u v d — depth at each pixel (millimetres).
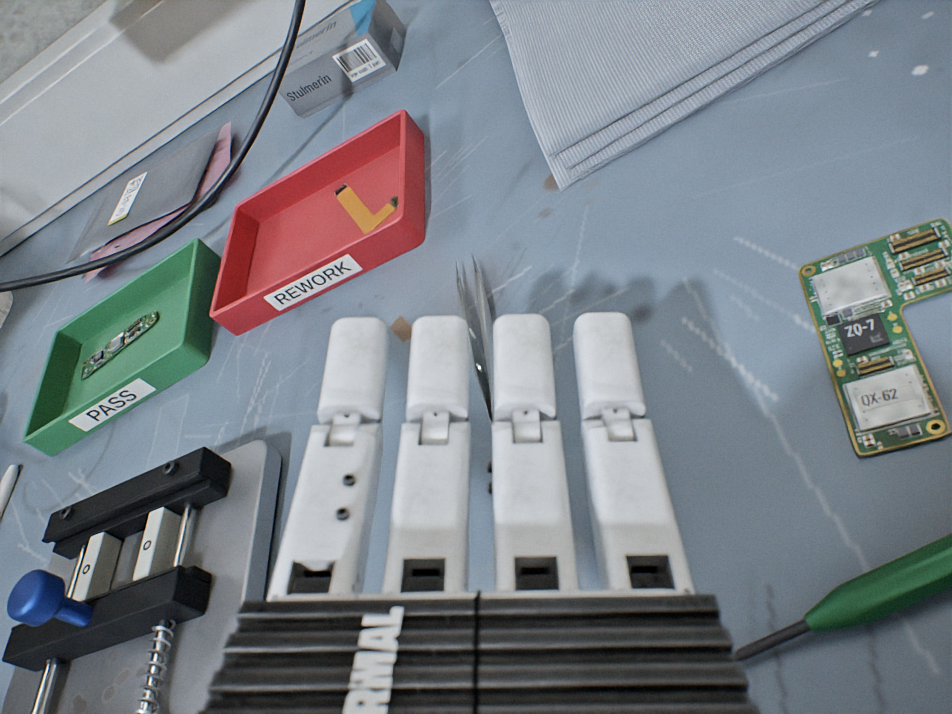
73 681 301
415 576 153
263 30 559
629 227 299
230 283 413
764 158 282
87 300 529
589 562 230
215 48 565
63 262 592
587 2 390
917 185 243
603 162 326
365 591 268
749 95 305
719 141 299
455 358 188
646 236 291
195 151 536
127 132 604
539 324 195
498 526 152
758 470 219
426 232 367
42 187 630
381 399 186
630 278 284
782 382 230
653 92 324
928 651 175
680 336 258
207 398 385
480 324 312
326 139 476
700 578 211
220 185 445
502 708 103
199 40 559
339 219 411
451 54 452
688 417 240
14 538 407
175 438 381
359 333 194
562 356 280
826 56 295
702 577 211
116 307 474
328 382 185
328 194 432
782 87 298
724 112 307
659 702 105
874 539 194
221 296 402
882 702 175
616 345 189
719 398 238
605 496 157
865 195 251
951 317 215
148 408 409
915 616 180
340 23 484
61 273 436
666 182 302
